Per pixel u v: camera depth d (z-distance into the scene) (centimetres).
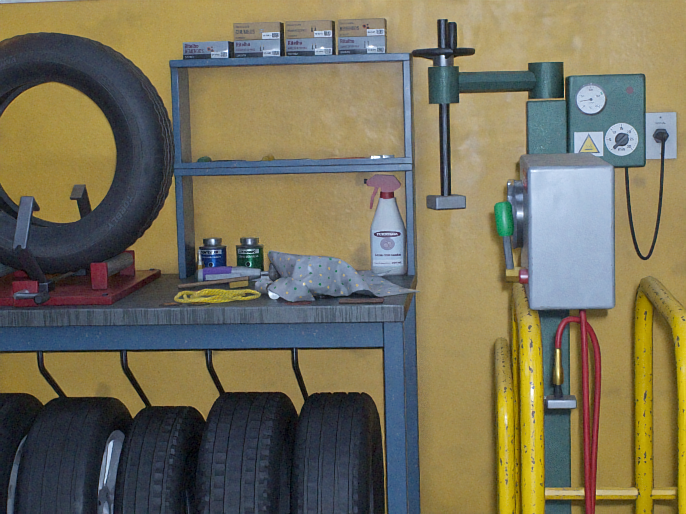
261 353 393.0
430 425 390.8
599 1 373.9
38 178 393.5
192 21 384.6
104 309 327.8
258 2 382.4
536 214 200.6
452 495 392.4
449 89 352.7
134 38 386.6
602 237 200.1
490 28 377.3
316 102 383.9
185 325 328.9
